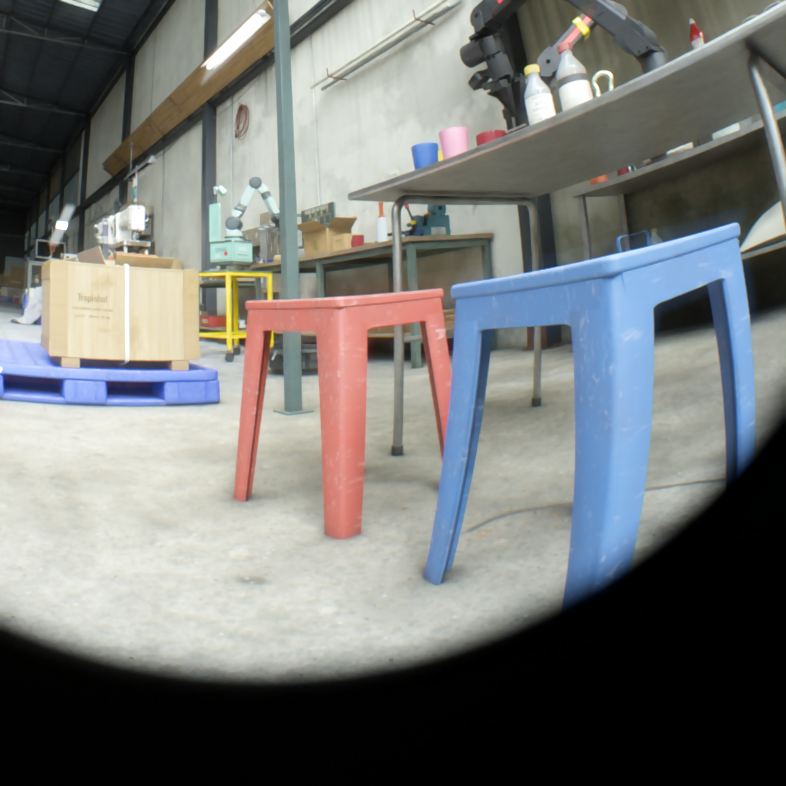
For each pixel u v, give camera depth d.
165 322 2.069
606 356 0.381
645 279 0.412
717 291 0.482
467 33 3.951
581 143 1.089
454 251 3.625
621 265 0.409
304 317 0.918
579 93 1.038
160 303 2.095
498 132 1.359
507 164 1.207
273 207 4.358
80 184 17.322
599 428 0.352
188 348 2.059
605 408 0.357
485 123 3.638
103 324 1.956
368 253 3.364
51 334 1.844
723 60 0.703
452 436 0.552
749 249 1.519
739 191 1.926
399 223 1.368
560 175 1.396
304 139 5.722
